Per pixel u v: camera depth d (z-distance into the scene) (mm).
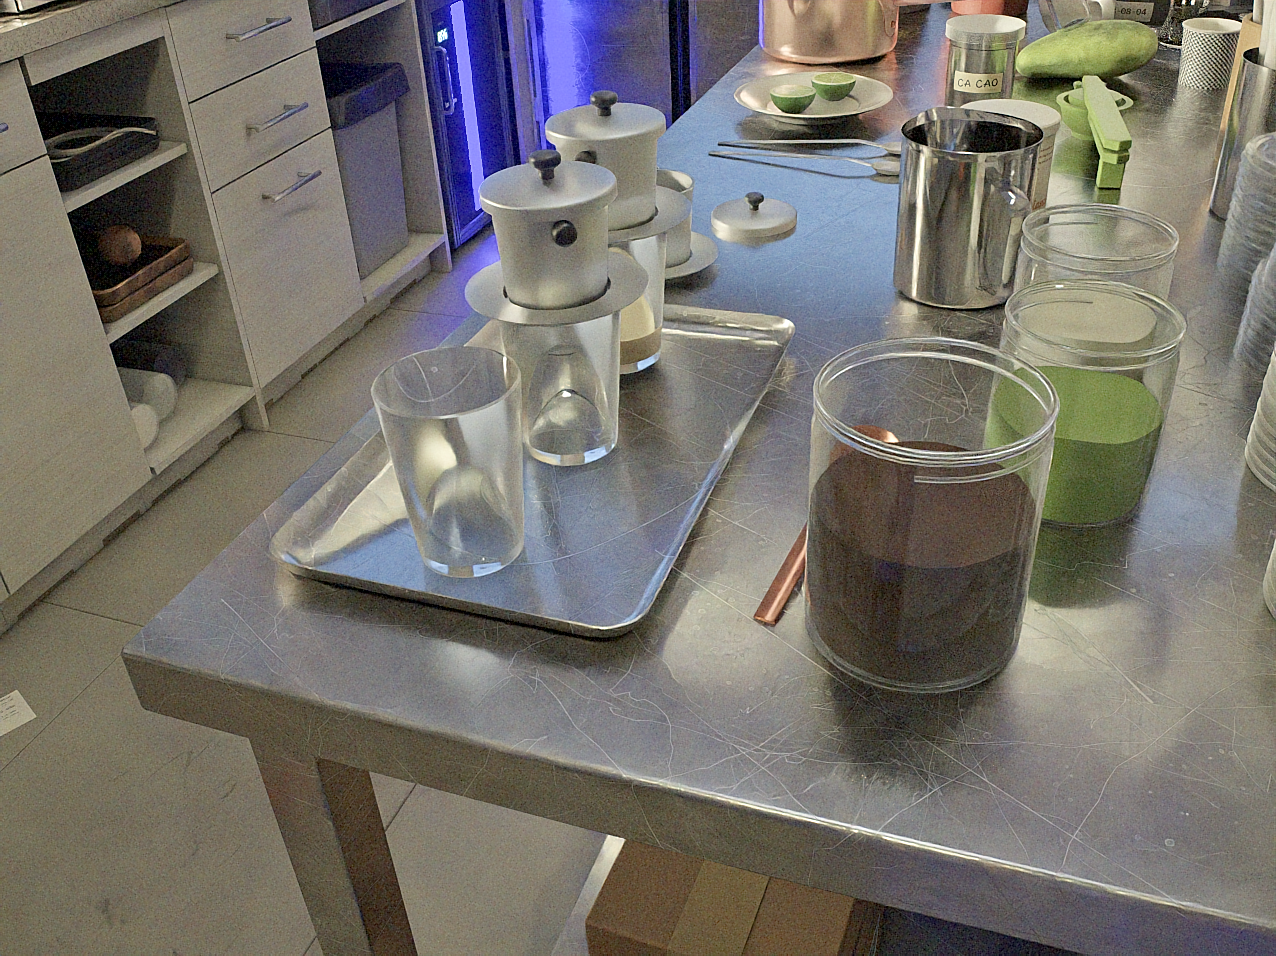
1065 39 1211
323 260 2537
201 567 2049
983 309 783
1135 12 1421
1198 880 401
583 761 464
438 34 2879
